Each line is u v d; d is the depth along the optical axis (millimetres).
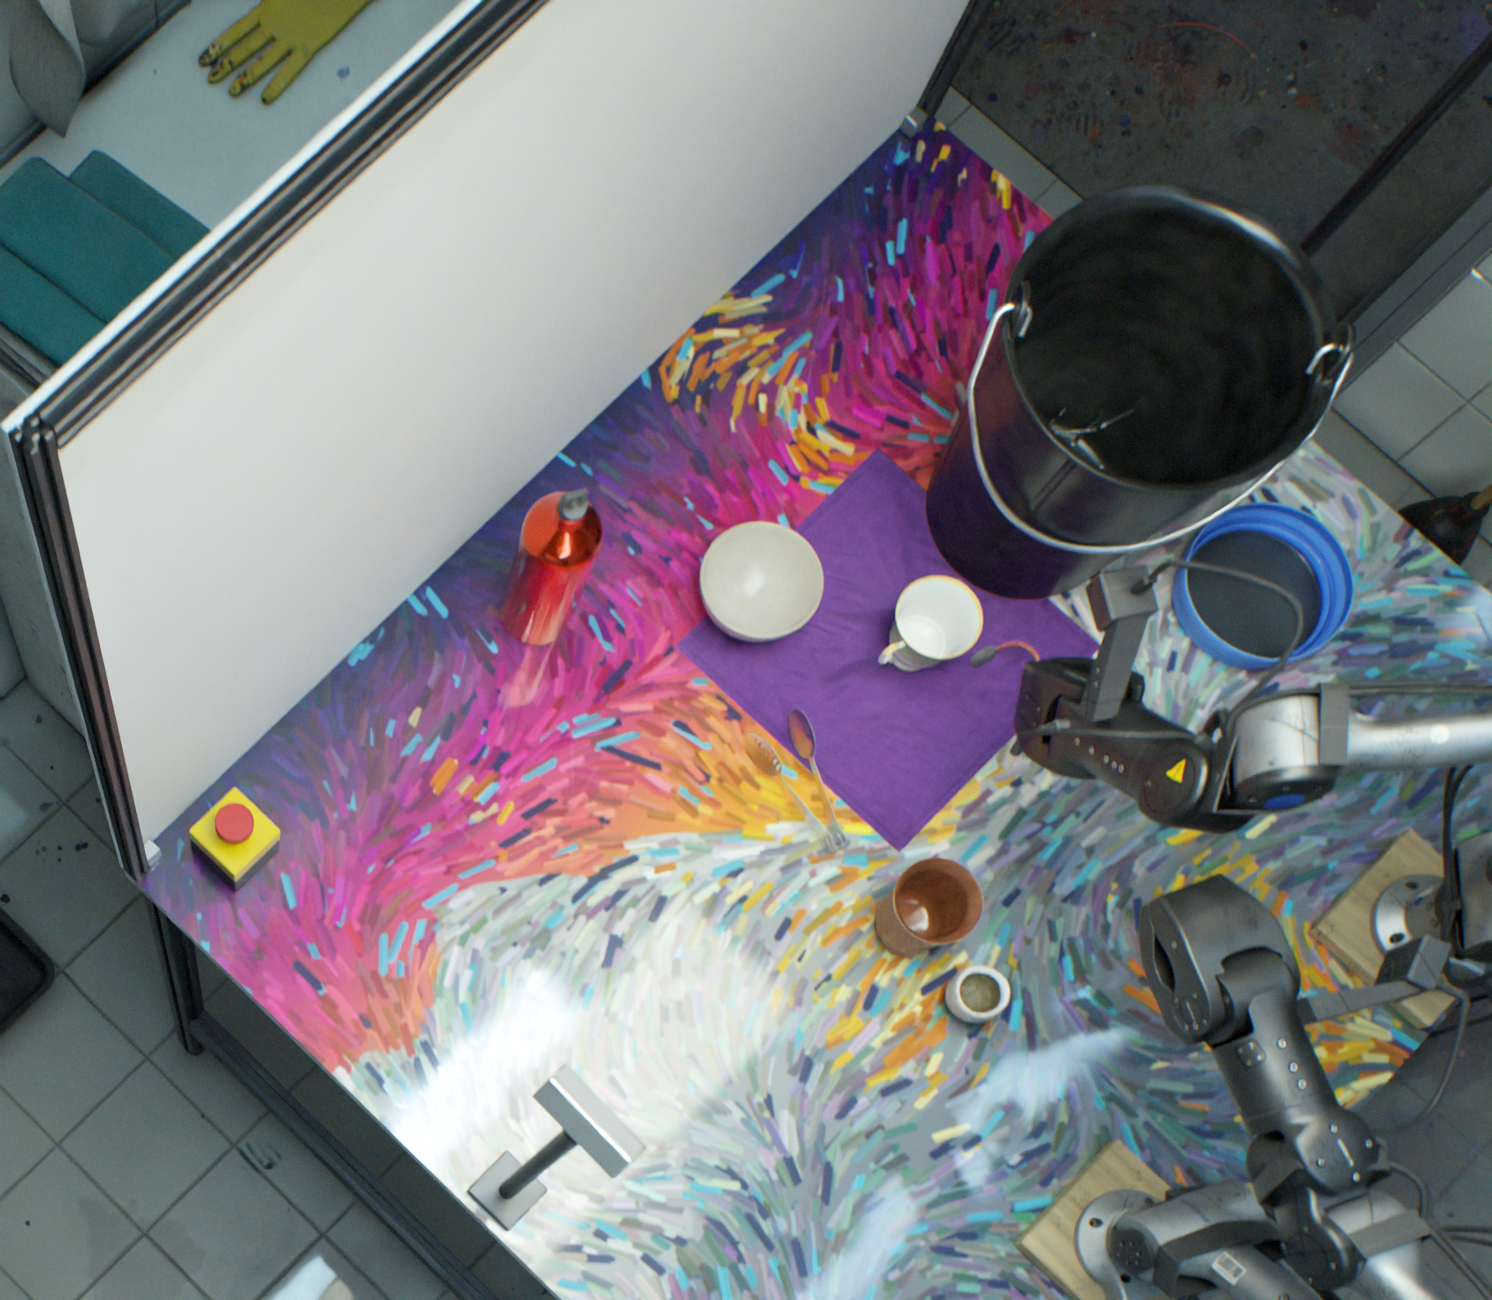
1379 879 1536
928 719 1576
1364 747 1112
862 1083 1529
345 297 1025
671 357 1629
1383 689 1098
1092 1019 1536
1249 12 2560
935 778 1568
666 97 1168
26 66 1344
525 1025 1537
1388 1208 1171
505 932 1549
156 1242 2302
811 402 1622
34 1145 2320
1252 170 2523
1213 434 1466
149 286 1426
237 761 1573
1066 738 1318
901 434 1617
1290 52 2550
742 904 1552
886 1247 1508
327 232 948
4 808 2388
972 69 2548
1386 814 1563
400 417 1240
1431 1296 1138
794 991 1541
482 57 895
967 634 1527
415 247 1047
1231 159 2526
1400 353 2326
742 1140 1521
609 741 1575
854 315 1635
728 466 1613
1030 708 1368
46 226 1434
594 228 1250
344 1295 2291
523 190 1105
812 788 1568
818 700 1579
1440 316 2247
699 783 1569
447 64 879
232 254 864
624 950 1546
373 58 1549
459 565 1599
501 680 1583
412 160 960
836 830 1547
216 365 966
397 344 1137
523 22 900
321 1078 2333
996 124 2537
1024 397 1331
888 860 1558
